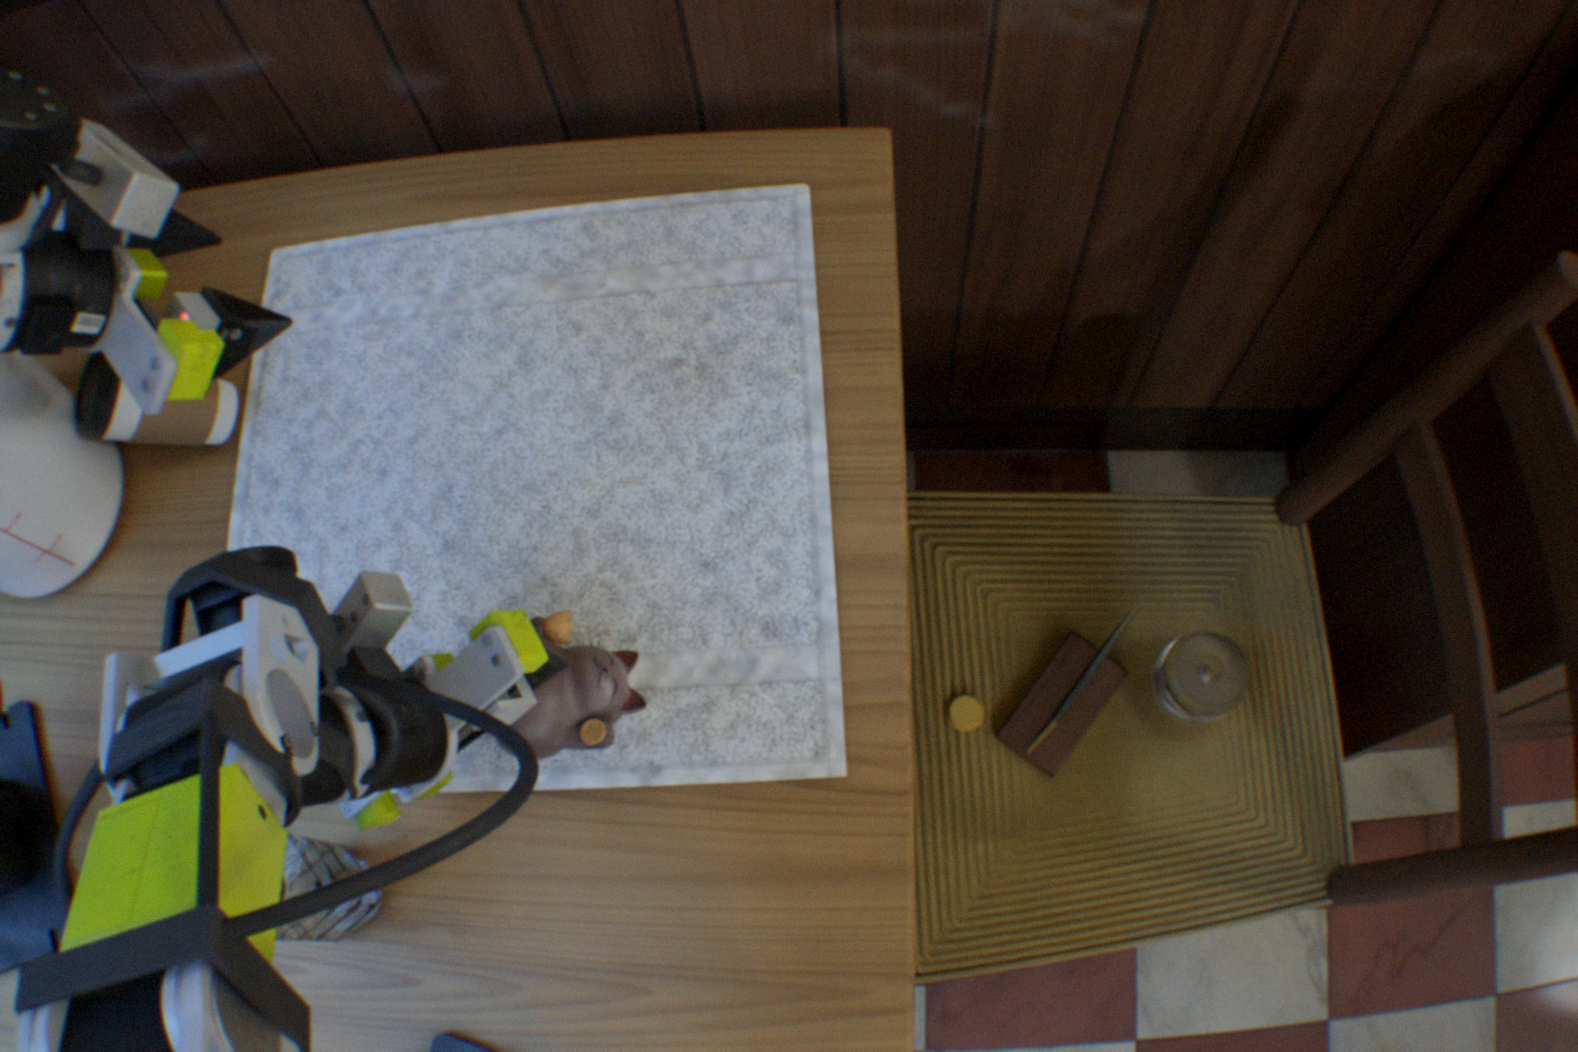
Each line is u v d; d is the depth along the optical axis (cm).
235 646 44.4
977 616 97.7
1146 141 88.6
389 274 78.1
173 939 28.7
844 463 72.1
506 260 77.7
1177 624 96.6
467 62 79.5
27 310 39.9
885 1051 61.4
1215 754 93.0
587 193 79.5
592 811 66.4
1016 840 91.9
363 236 79.3
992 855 91.7
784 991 62.7
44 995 28.5
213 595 47.6
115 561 73.1
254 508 73.2
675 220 77.9
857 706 67.5
